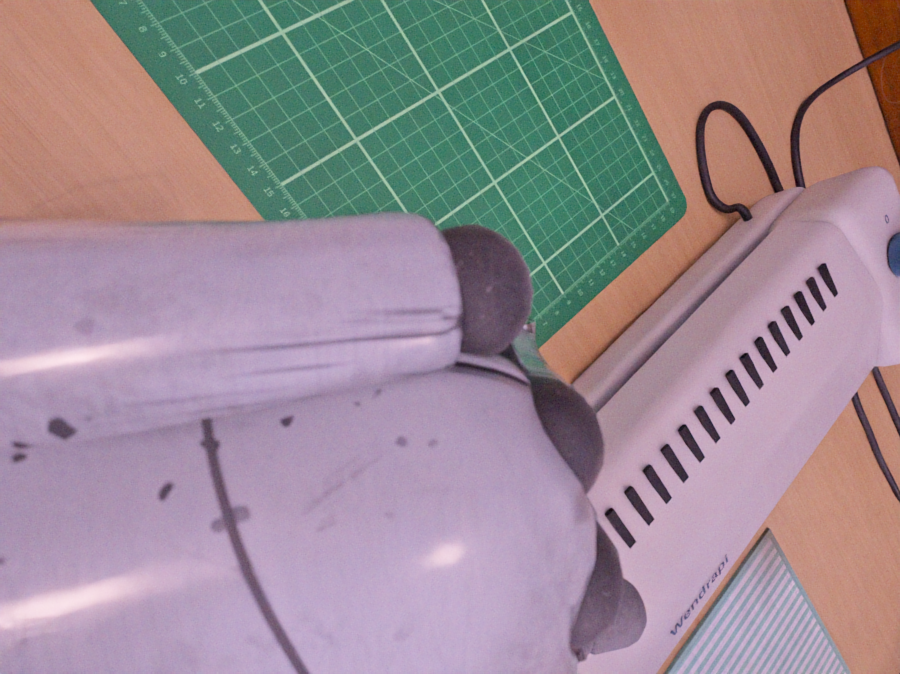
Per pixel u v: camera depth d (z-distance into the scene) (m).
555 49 0.226
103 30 0.155
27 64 0.147
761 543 0.303
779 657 0.314
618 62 0.243
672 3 0.262
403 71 0.195
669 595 0.168
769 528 0.307
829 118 0.327
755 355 0.189
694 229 0.274
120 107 0.158
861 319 0.213
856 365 0.224
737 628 0.295
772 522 0.312
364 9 0.188
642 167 0.252
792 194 0.260
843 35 0.332
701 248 0.277
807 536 0.329
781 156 0.306
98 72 0.155
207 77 0.165
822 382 0.202
